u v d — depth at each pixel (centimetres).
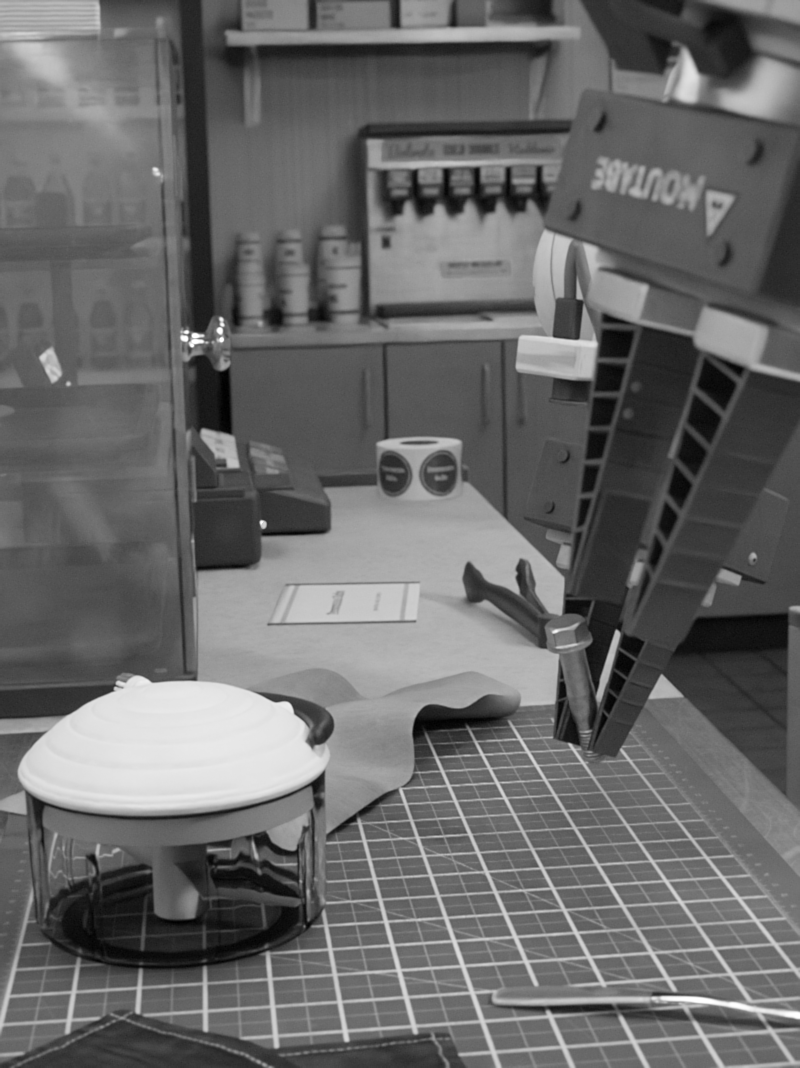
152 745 72.3
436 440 194.8
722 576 81.5
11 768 101.0
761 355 44.9
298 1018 67.9
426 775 96.7
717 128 45.1
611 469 51.0
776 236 42.7
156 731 72.8
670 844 85.3
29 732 108.0
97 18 109.0
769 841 86.3
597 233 49.3
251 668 121.8
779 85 45.1
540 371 78.8
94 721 74.3
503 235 511.3
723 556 48.4
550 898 79.0
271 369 460.8
